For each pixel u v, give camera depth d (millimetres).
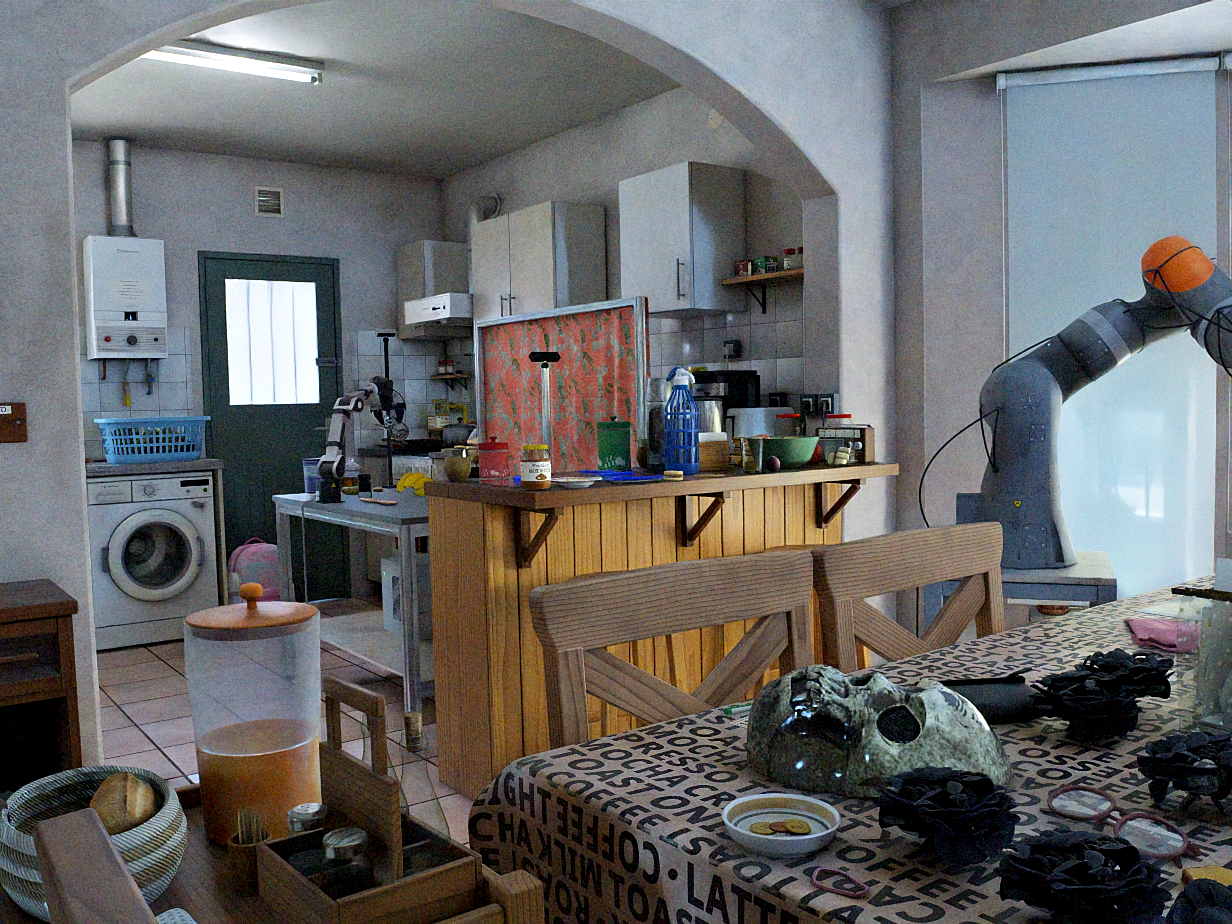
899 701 1018
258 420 5978
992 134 3665
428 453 5695
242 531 5947
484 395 4992
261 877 872
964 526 1771
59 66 2196
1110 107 3504
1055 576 2145
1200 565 3517
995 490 2293
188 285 5709
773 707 1042
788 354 4321
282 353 6064
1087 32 3215
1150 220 3491
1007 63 3491
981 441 3749
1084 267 3566
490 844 1109
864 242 3767
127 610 5052
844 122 3682
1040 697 1132
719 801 972
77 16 2211
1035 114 3579
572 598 1300
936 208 3740
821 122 3611
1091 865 669
